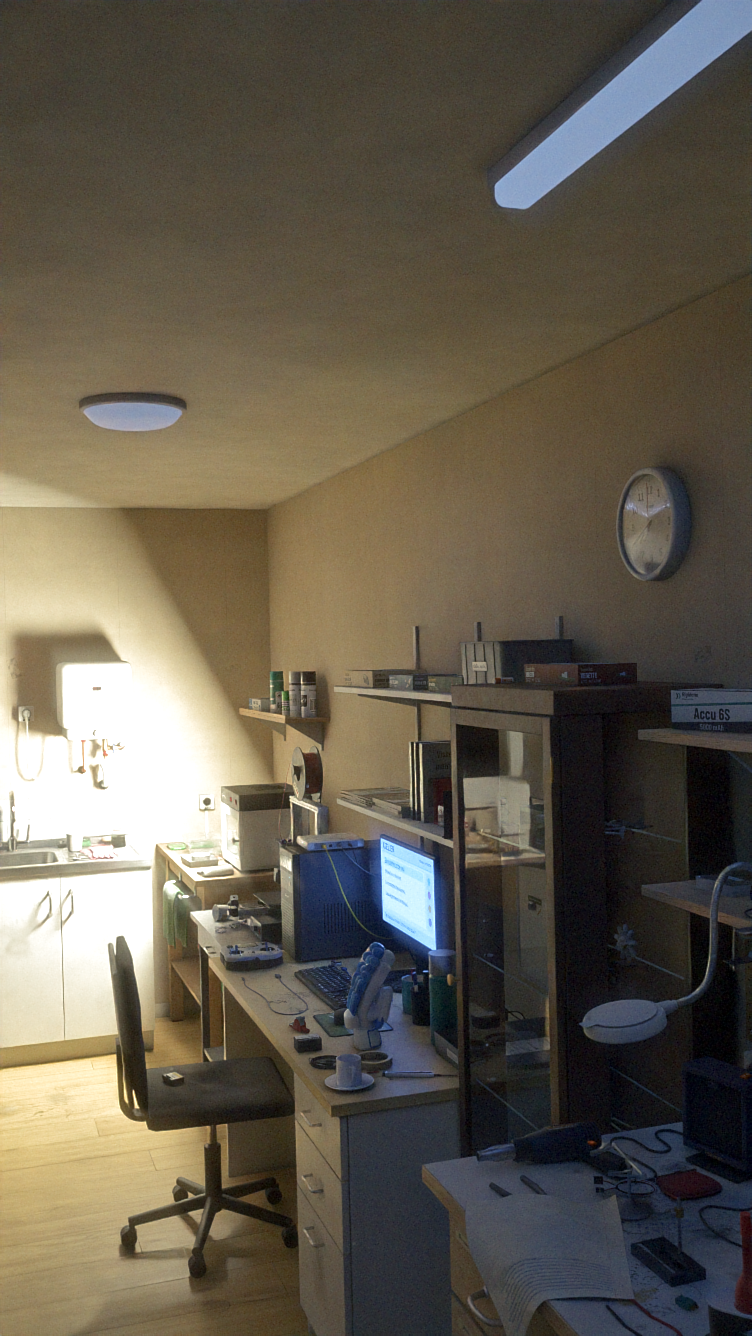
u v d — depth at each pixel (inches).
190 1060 214.17
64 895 213.84
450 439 153.75
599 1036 74.05
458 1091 115.01
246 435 160.67
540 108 64.73
